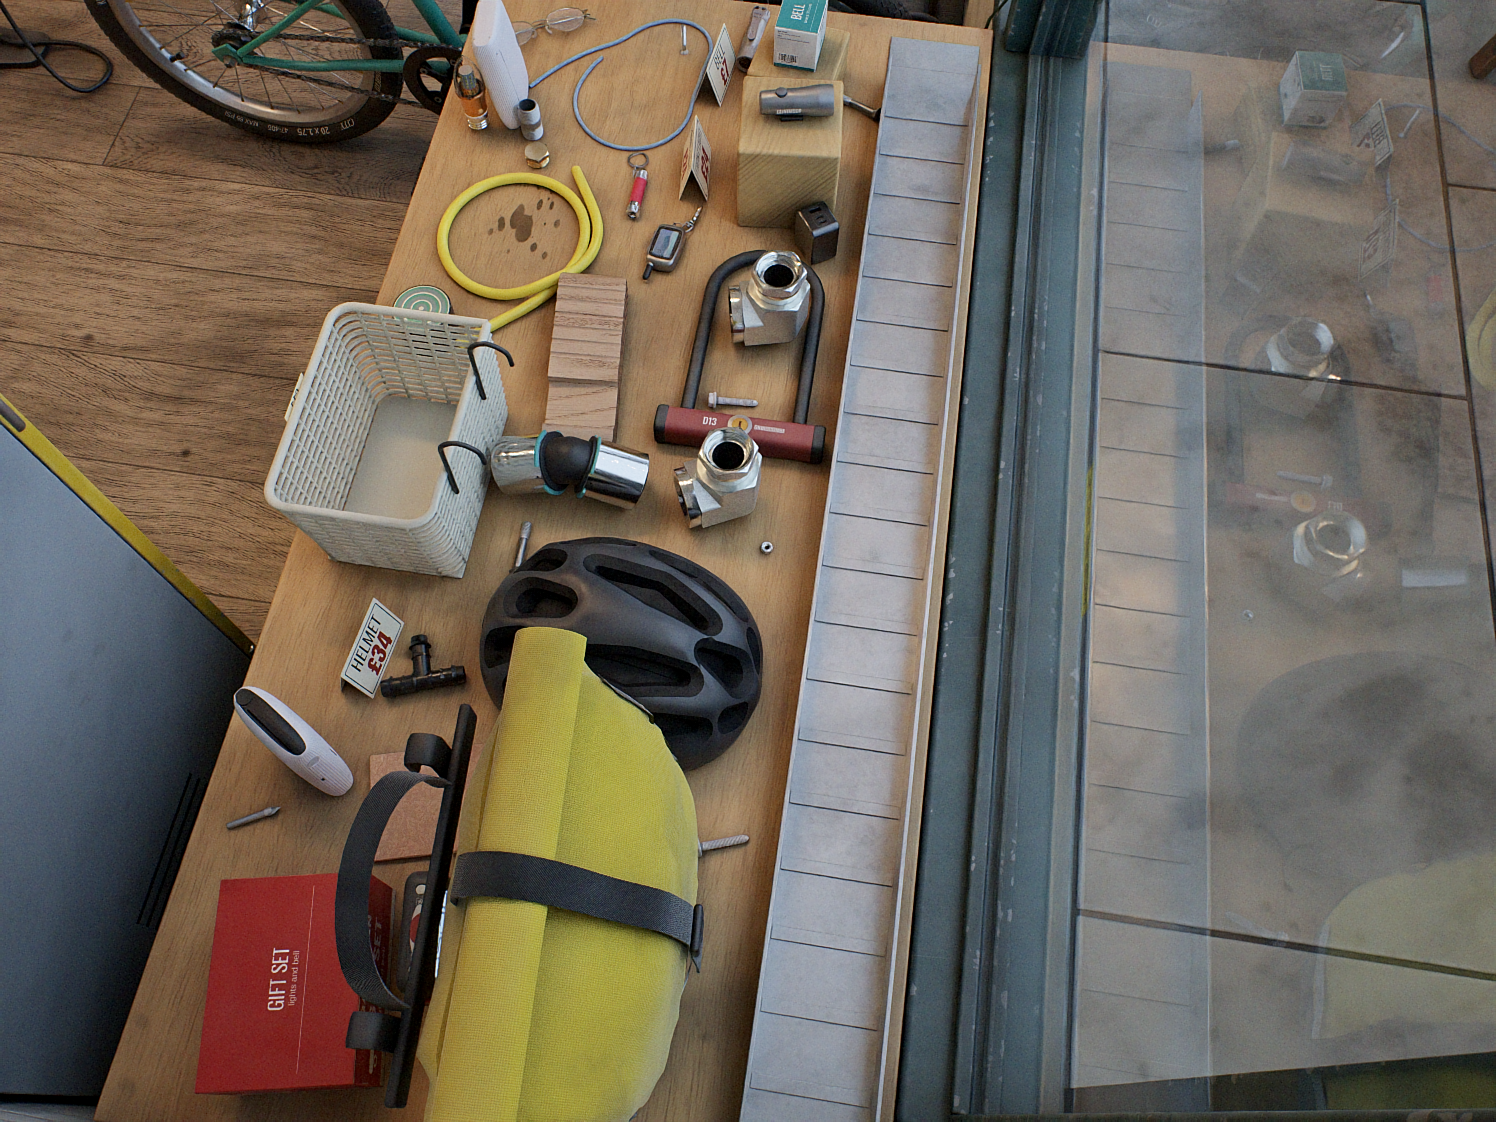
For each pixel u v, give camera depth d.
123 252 2.051
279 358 1.961
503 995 0.658
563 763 0.722
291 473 1.113
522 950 0.671
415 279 1.350
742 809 1.099
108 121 2.176
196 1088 0.918
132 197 2.102
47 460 0.998
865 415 1.272
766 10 1.492
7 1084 1.062
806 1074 1.002
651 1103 0.996
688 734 1.070
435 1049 0.677
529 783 0.707
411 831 1.083
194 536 1.825
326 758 1.028
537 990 0.692
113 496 1.853
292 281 2.027
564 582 1.064
